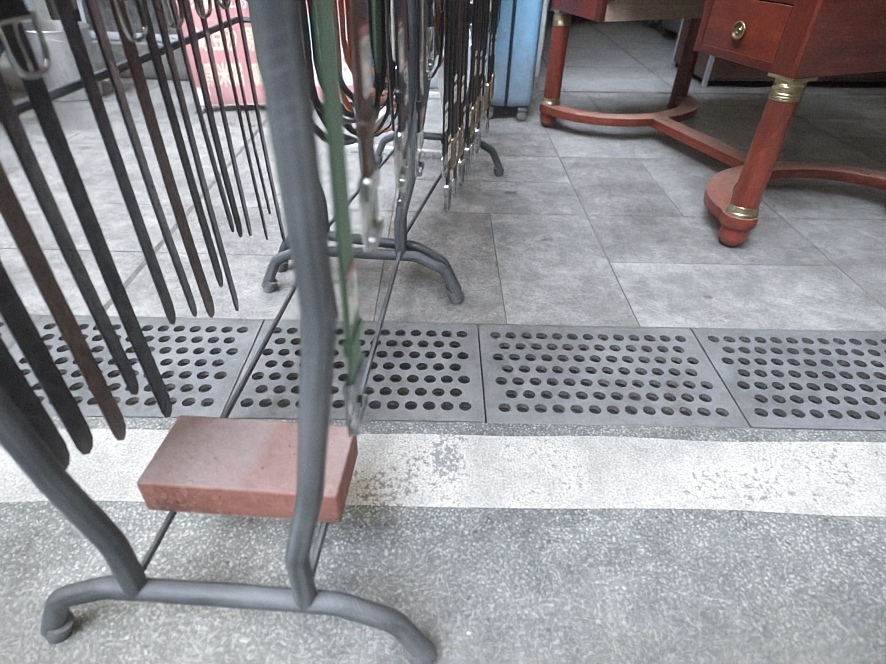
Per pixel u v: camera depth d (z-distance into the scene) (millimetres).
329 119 346
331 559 797
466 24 1251
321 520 688
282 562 792
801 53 1280
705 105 2790
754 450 981
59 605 649
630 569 797
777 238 1640
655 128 2249
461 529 840
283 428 744
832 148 2291
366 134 410
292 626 723
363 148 418
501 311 1308
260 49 290
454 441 979
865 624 747
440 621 732
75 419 611
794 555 823
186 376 1144
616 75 3284
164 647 701
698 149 2051
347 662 690
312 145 321
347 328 439
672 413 1060
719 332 1261
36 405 552
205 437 728
